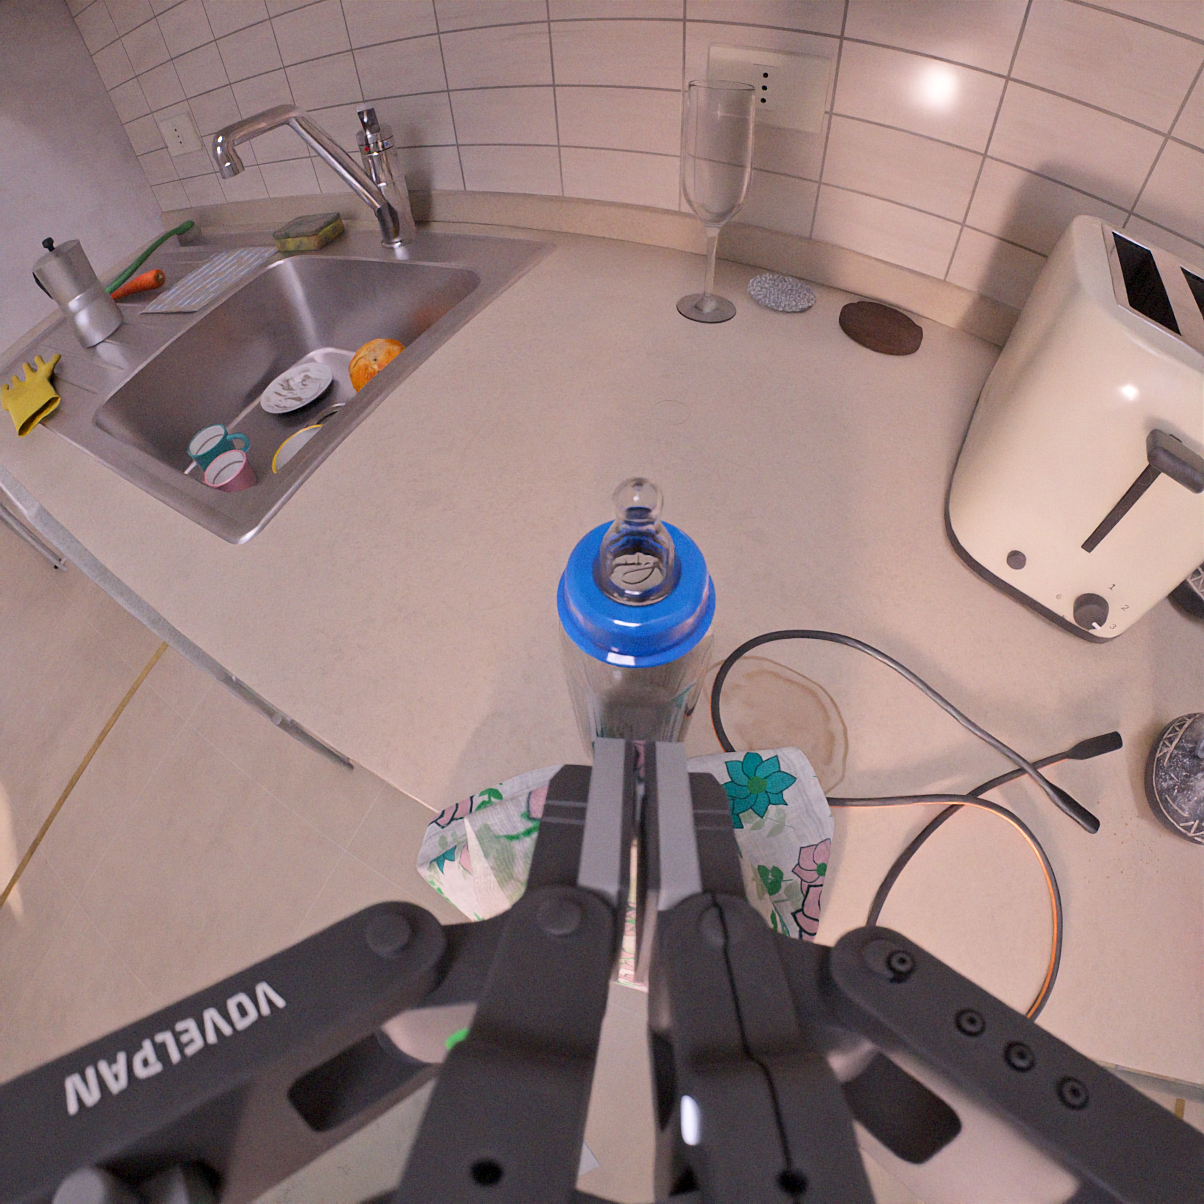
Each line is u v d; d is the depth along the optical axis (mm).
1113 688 278
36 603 1464
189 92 607
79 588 1489
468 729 293
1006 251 417
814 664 305
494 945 58
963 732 276
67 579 1515
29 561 1580
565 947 54
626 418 421
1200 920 191
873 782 266
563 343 481
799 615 323
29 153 580
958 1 268
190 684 1288
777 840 248
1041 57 269
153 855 1030
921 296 491
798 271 540
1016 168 352
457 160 603
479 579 346
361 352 659
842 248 504
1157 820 228
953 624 313
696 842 77
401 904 57
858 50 340
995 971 203
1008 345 339
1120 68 242
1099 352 194
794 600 328
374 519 377
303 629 330
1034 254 402
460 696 304
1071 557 264
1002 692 286
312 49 508
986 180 376
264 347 711
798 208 496
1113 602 259
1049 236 381
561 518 369
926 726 280
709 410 423
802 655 308
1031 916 215
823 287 537
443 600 338
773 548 350
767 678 302
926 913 225
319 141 456
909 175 412
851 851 247
